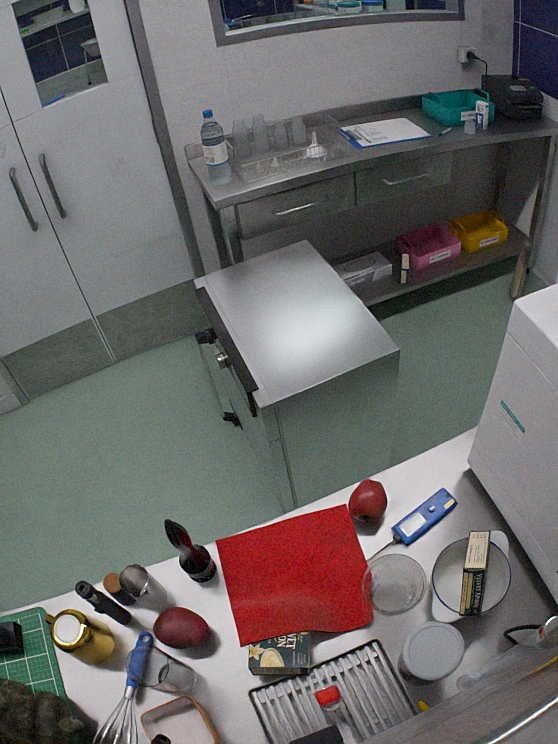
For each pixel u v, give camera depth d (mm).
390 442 1710
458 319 2361
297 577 798
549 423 592
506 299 2414
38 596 1708
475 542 698
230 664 718
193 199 1980
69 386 2388
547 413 591
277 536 850
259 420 1401
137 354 2464
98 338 2285
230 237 1727
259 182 1620
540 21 1608
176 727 647
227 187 1624
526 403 632
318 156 1684
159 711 650
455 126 1815
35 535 1883
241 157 1760
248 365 1390
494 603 691
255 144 1810
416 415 2050
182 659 728
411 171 1770
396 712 618
